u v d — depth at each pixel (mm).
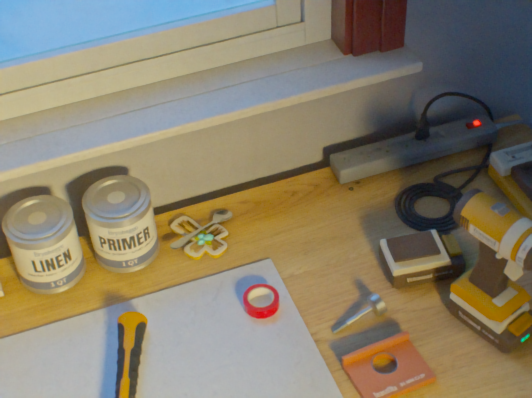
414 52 1661
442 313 1469
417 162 1706
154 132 1485
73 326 1474
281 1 1567
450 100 1773
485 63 1741
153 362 1419
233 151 1664
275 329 1455
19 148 1468
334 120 1701
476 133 1710
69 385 1395
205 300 1502
